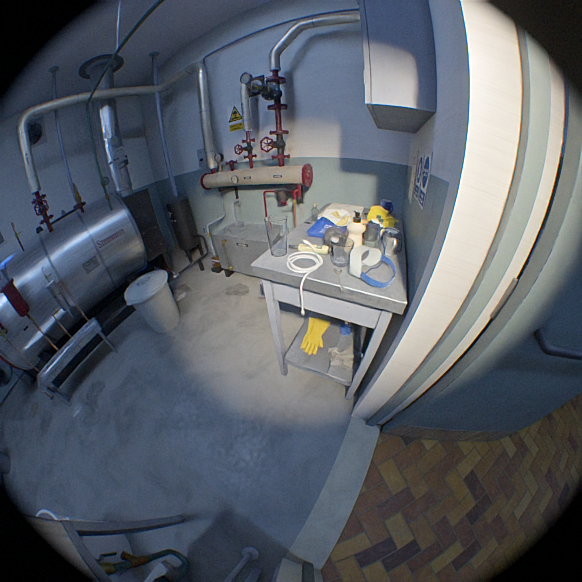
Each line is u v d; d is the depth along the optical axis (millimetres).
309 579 229
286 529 532
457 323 369
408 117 497
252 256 1884
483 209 238
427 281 400
